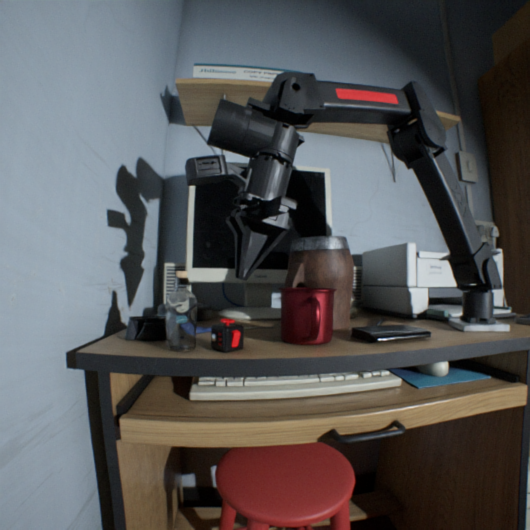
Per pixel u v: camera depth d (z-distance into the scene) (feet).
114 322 1.645
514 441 1.348
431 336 1.380
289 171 1.141
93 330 1.353
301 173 2.358
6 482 0.671
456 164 3.185
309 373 1.071
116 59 1.360
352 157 3.042
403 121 1.397
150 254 2.472
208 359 1.039
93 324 1.356
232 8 2.980
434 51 3.233
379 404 1.308
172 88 2.847
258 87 2.225
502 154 2.968
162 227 2.836
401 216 3.076
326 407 1.318
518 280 2.811
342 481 1.460
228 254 2.284
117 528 1.092
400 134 1.430
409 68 3.177
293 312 1.300
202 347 1.217
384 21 3.175
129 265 1.924
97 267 1.410
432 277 2.086
